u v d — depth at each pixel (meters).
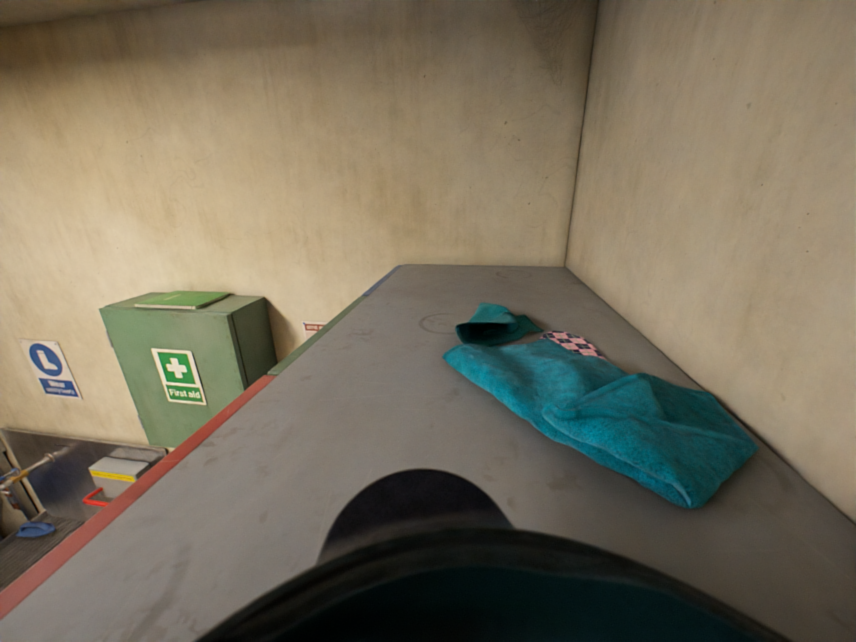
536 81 0.742
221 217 0.986
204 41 0.829
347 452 0.246
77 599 0.158
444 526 0.130
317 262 0.983
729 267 0.293
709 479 0.198
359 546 0.123
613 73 0.584
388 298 0.611
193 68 0.855
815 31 0.224
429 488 0.154
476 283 0.703
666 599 0.104
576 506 0.201
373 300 0.601
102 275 1.135
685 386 0.322
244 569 0.170
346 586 0.114
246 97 0.858
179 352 0.966
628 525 0.189
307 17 0.774
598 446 0.217
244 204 0.959
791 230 0.236
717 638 0.098
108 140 0.963
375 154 0.852
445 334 0.450
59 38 0.887
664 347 0.390
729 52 0.304
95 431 1.431
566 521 0.192
